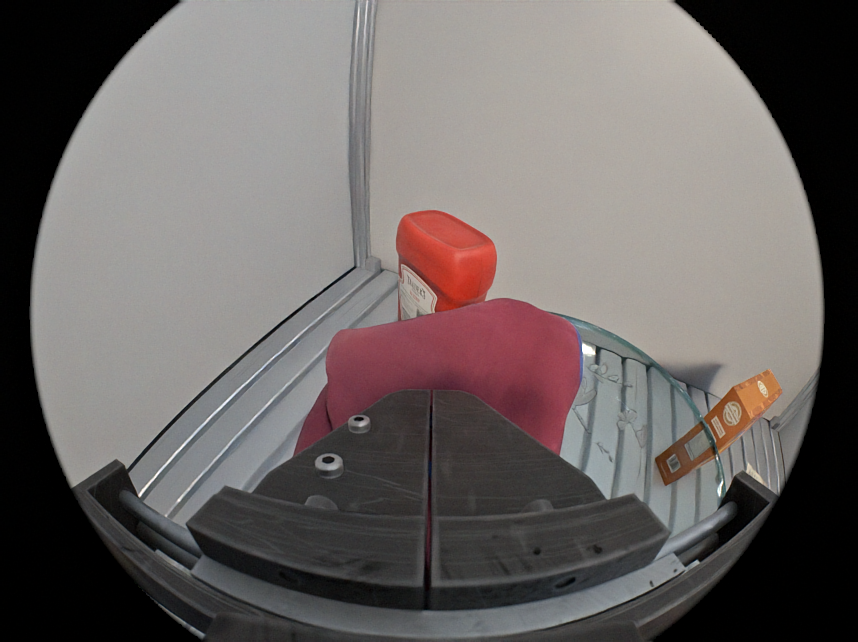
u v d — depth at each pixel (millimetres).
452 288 188
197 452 204
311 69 228
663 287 271
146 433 188
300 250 343
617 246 279
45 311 72
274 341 328
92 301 120
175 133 143
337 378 128
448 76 256
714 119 140
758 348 214
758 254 174
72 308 100
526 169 284
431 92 275
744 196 159
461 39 221
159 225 166
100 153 86
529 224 319
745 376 241
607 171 241
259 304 310
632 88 176
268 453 222
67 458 81
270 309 329
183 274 205
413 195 367
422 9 209
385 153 348
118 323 150
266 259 298
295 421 252
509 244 345
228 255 248
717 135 147
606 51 165
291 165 275
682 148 182
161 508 147
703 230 211
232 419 241
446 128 296
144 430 185
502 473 55
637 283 287
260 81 187
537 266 343
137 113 100
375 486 51
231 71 155
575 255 311
